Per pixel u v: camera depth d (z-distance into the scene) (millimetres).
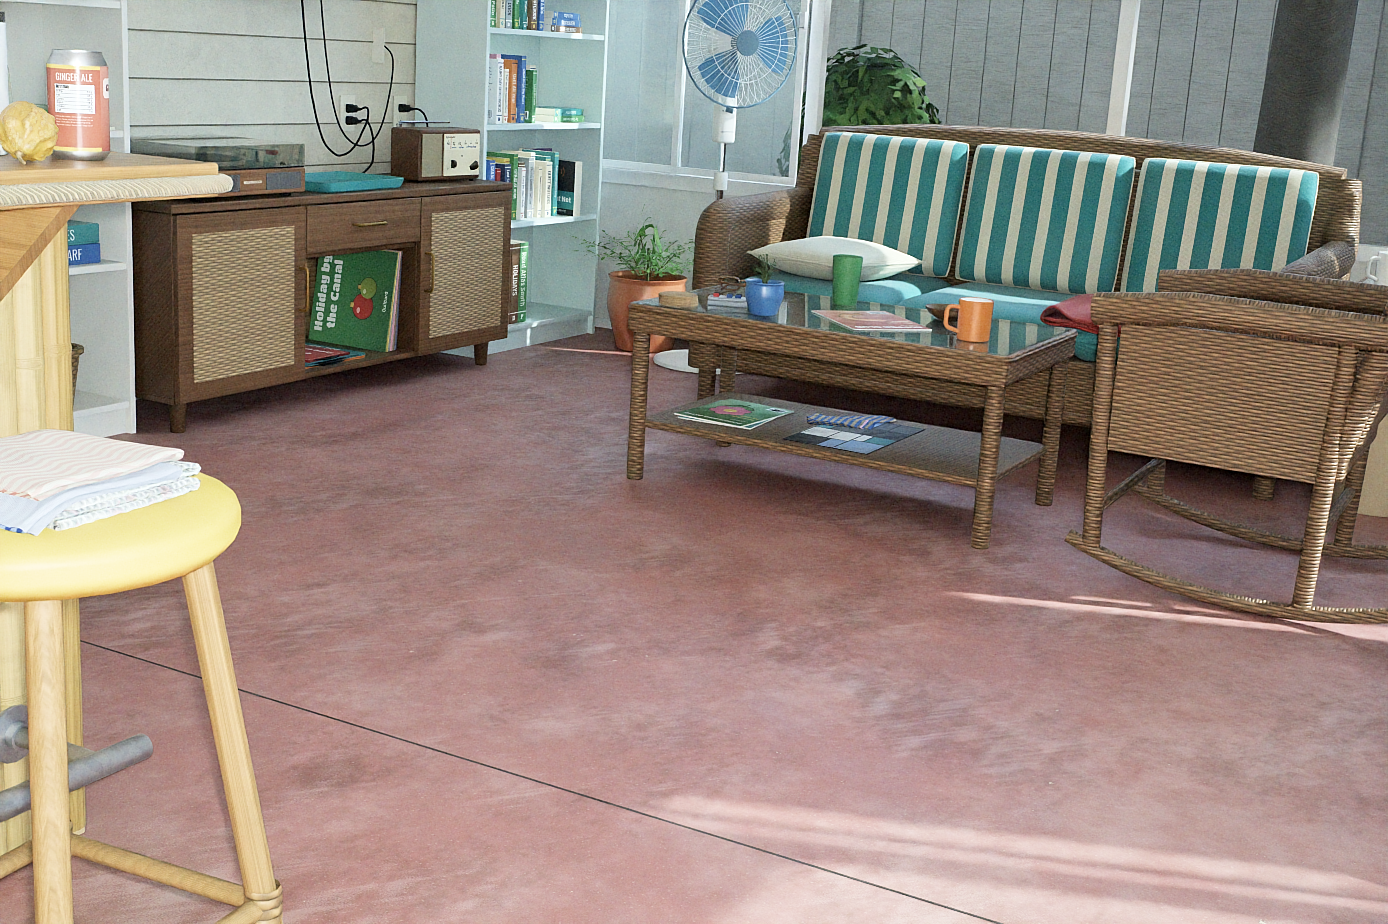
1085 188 5101
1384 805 2599
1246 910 2242
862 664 3070
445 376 5442
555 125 5963
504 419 4877
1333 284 3822
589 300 6390
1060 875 2308
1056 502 4313
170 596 3210
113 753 2041
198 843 2252
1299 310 3319
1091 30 7175
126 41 4211
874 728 2779
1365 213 6775
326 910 2101
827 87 6828
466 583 3391
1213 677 3113
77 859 2190
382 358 5129
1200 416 3468
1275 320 3329
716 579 3514
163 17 4692
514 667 2953
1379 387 3302
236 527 1519
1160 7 7019
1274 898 2280
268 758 2526
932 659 3118
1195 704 2972
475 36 5539
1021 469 4647
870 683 2979
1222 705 2975
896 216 5387
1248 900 2270
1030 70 7335
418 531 3726
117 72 4228
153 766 2476
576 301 6420
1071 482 4534
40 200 1743
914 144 5373
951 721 2828
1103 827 2464
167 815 2326
